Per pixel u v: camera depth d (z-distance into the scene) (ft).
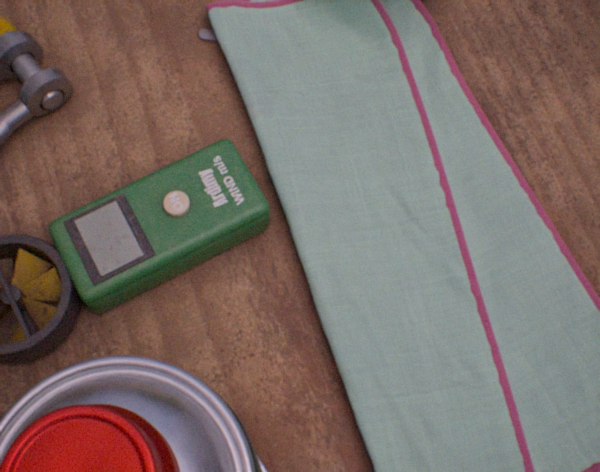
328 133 1.736
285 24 1.841
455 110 1.771
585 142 1.754
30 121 1.764
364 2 1.762
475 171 1.718
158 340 1.589
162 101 1.784
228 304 1.617
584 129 1.765
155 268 1.540
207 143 1.747
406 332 1.580
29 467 0.741
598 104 1.788
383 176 1.708
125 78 1.805
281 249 1.660
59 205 1.692
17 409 0.903
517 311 1.607
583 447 1.511
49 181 1.712
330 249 1.610
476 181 1.709
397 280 1.623
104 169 1.723
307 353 1.582
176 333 1.594
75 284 1.521
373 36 1.812
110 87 1.796
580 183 1.718
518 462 1.498
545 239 1.663
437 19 1.867
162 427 0.851
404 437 1.486
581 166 1.733
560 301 1.615
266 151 1.689
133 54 1.827
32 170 1.721
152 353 1.580
